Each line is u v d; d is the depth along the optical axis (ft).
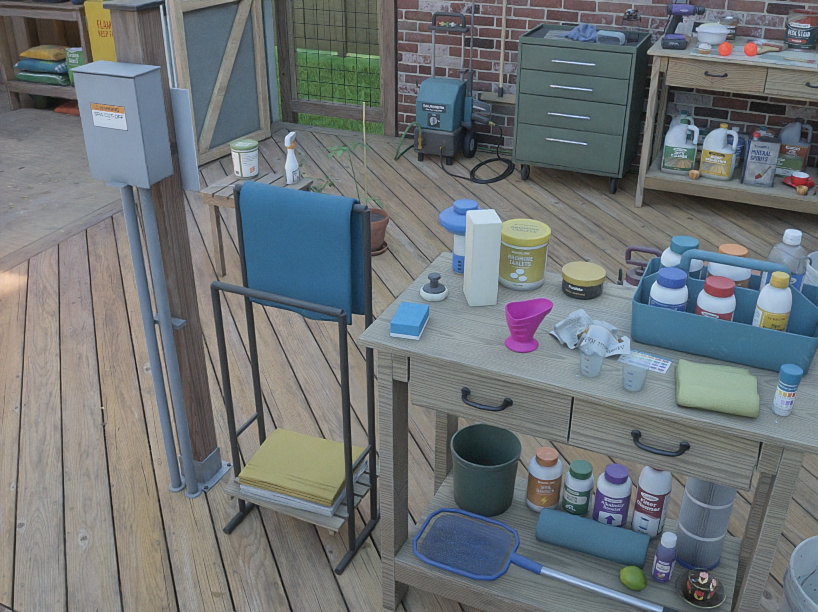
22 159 18.354
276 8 19.378
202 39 17.006
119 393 10.403
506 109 18.104
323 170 17.519
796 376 5.029
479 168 17.588
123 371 10.841
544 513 7.161
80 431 9.717
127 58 6.845
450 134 17.376
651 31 16.138
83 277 13.229
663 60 14.320
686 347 5.807
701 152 15.815
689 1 15.610
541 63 15.440
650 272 6.449
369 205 15.797
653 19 16.025
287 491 7.771
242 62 18.178
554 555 7.099
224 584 7.683
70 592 7.585
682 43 14.286
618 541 6.891
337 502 7.746
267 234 7.199
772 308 5.500
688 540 6.835
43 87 21.038
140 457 9.304
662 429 5.427
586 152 15.823
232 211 15.586
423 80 18.624
